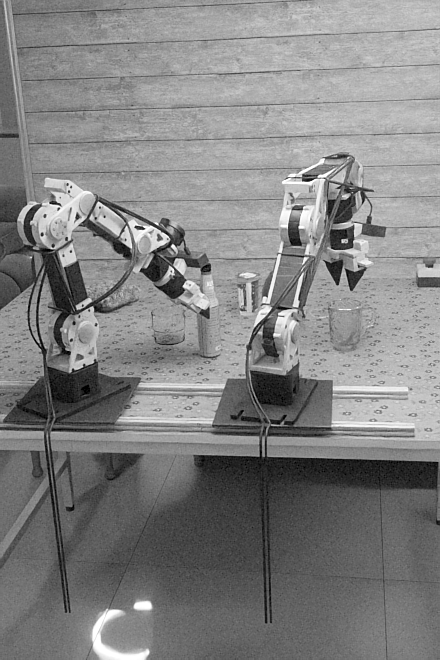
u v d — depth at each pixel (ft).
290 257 5.563
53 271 5.434
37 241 5.208
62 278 5.288
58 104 8.383
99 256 8.862
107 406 5.607
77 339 5.523
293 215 5.527
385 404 5.658
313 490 10.047
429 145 8.032
